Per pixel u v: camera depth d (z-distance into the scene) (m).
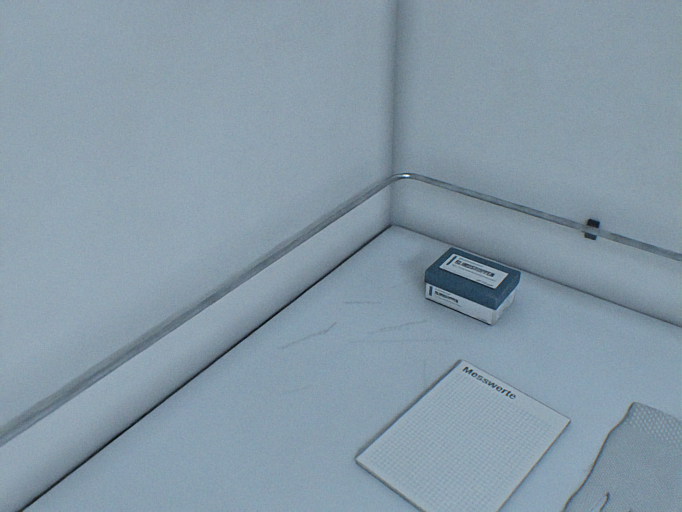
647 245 0.824
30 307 0.598
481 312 0.884
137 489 0.676
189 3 0.629
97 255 0.640
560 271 0.960
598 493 0.658
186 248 0.739
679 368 0.811
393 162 1.061
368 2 0.865
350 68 0.882
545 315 0.903
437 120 0.970
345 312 0.917
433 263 0.927
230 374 0.816
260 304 0.895
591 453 0.704
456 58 0.903
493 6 0.836
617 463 0.687
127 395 0.741
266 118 0.776
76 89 0.562
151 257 0.700
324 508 0.653
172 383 0.799
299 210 0.896
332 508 0.653
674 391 0.778
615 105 0.799
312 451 0.713
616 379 0.797
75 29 0.543
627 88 0.781
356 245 1.060
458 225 1.038
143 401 0.767
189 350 0.804
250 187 0.795
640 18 0.737
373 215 1.073
